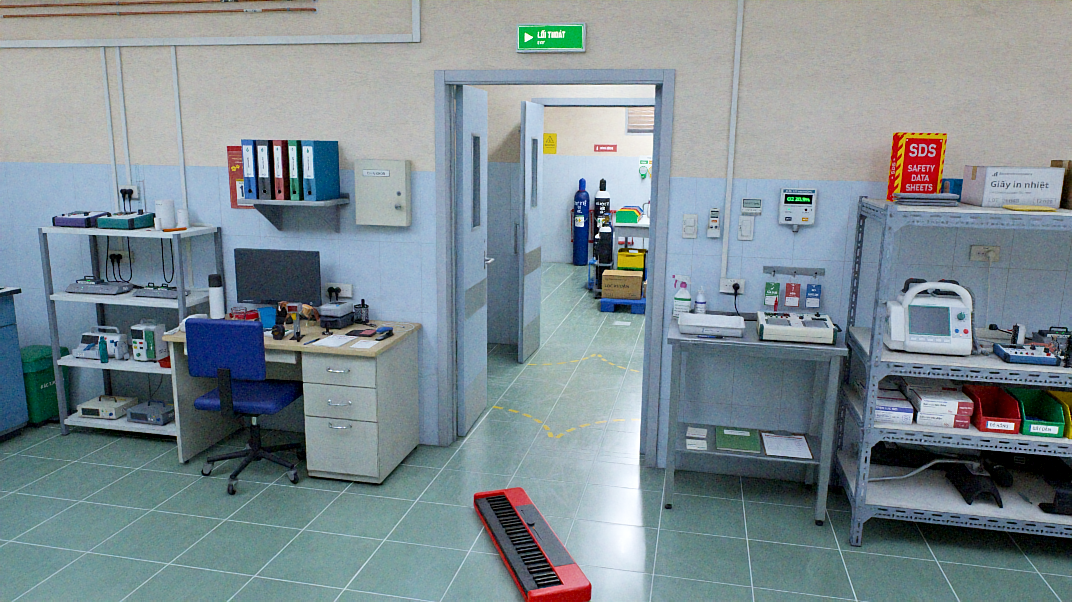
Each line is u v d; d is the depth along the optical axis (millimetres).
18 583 3081
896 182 3495
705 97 3853
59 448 4424
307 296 4342
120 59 4495
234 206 4517
